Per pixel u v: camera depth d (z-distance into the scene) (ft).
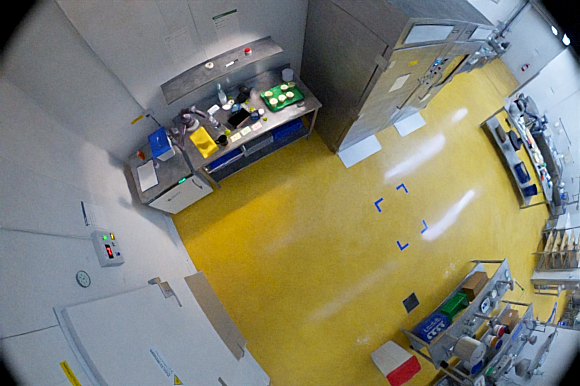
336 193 9.429
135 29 2.971
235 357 6.233
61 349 1.438
